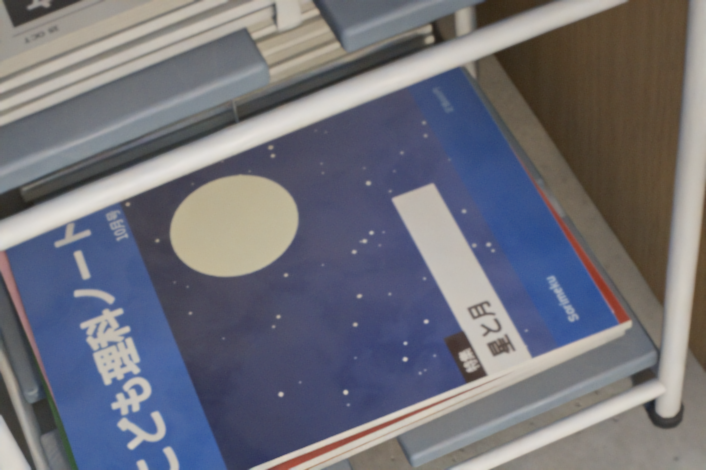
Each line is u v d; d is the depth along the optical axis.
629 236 0.908
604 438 0.864
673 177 0.803
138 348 0.832
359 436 0.798
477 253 0.830
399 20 0.556
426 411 0.801
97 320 0.845
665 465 0.850
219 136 0.563
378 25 0.554
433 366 0.797
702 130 0.657
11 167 0.543
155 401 0.813
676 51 0.732
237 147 0.565
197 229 0.867
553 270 0.817
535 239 0.829
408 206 0.853
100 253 0.869
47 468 0.863
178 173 0.564
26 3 0.542
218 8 0.548
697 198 0.697
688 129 0.659
